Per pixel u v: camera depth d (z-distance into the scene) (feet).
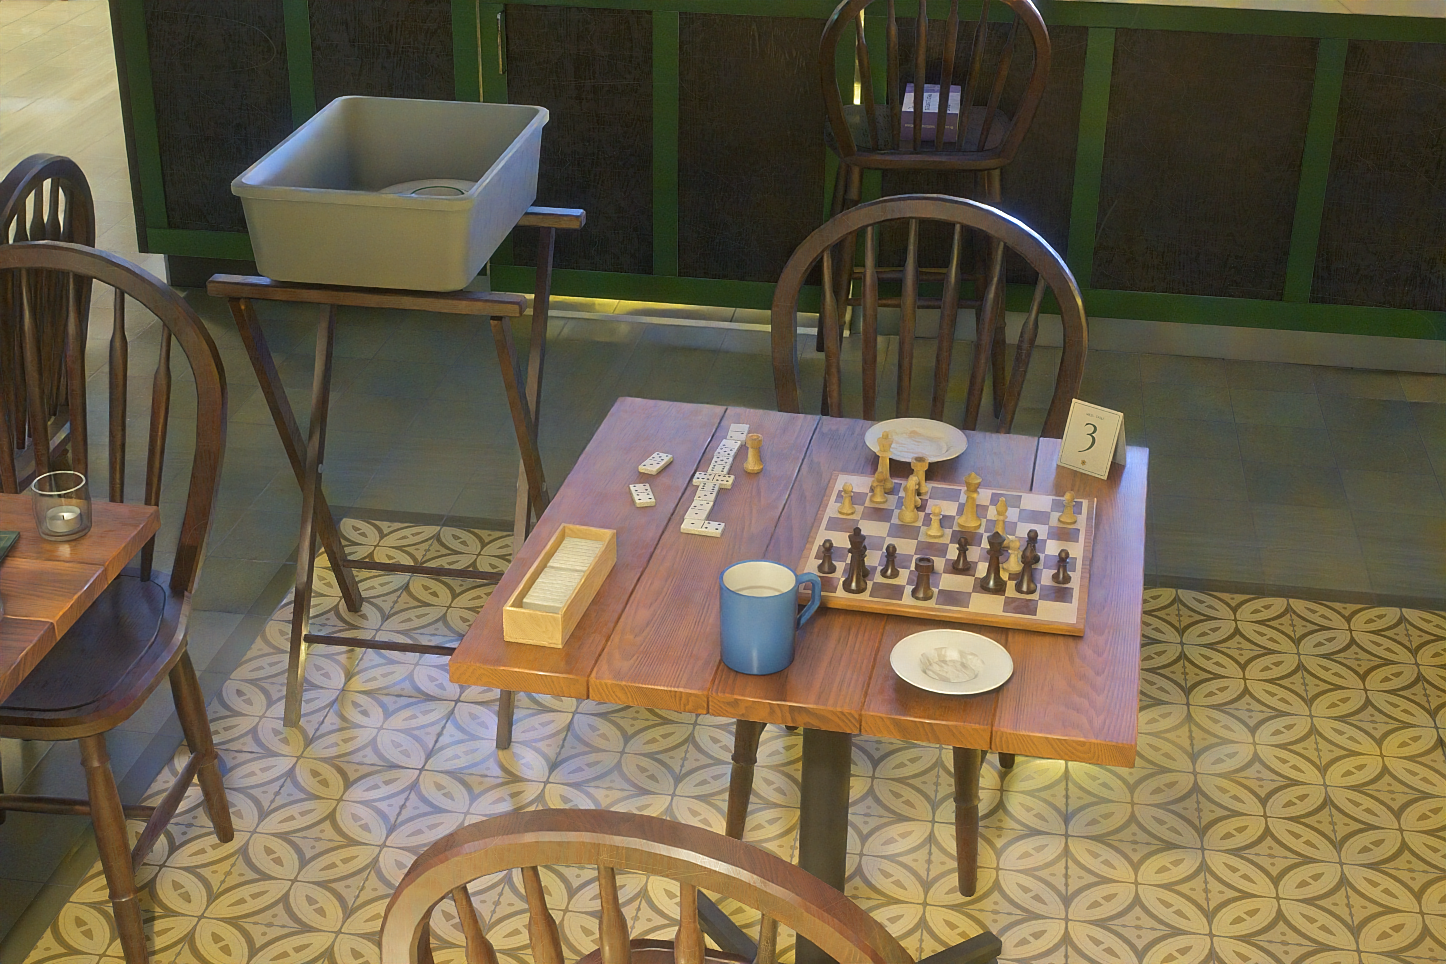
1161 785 10.403
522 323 16.159
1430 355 15.406
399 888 5.280
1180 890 9.611
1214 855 9.865
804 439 8.359
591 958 6.864
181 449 13.932
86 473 9.085
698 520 7.625
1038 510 7.689
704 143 15.450
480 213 9.468
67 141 20.571
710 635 6.897
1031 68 13.487
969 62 14.852
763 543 7.515
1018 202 15.259
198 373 8.837
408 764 10.488
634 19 15.111
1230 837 10.001
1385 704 11.140
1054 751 6.384
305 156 10.151
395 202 9.195
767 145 15.378
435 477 13.583
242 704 10.990
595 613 7.024
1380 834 10.040
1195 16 14.431
